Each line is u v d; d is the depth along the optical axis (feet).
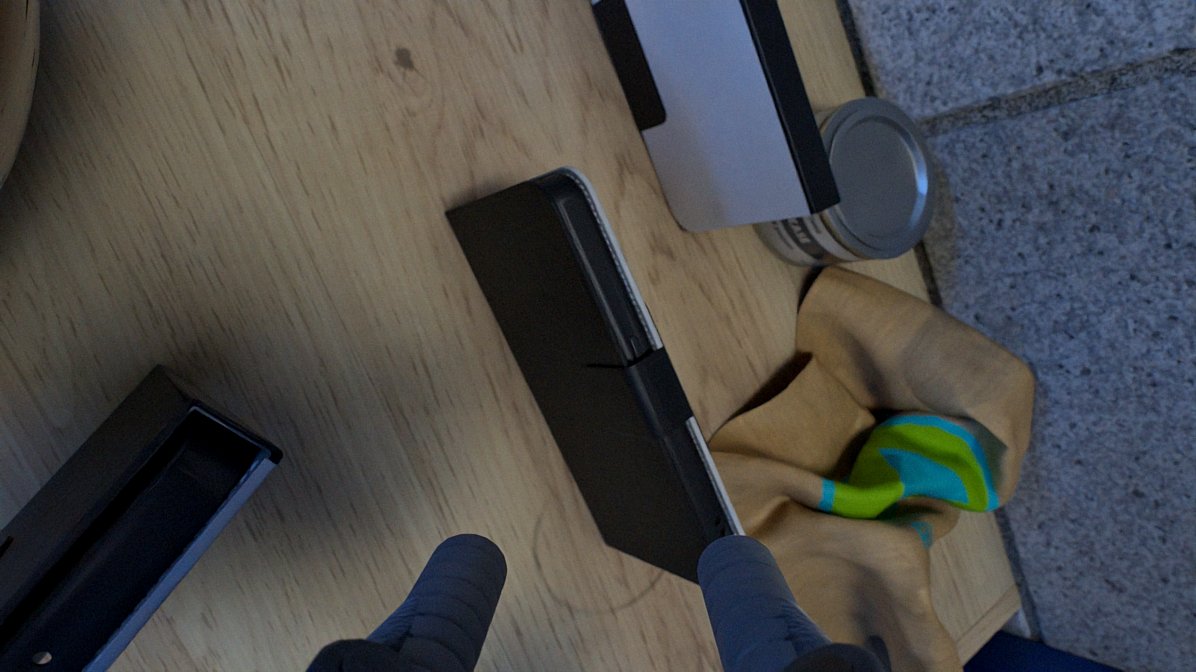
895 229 1.227
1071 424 1.391
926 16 1.271
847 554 1.167
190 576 0.867
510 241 0.902
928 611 1.137
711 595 0.409
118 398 0.834
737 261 1.268
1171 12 1.011
